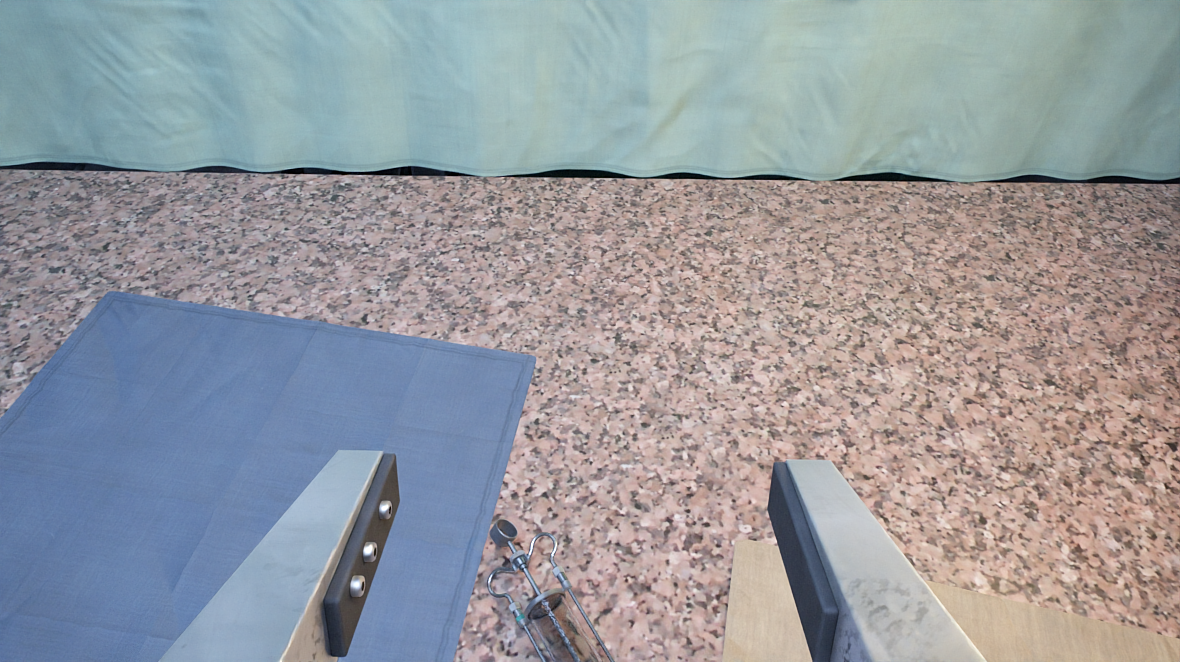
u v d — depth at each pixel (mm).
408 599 506
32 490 544
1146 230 812
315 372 627
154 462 564
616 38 731
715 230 775
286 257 716
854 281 736
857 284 733
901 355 675
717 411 624
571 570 526
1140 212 832
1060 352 688
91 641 479
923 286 736
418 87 756
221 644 91
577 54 742
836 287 729
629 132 795
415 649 485
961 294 732
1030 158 852
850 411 631
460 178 810
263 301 678
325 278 701
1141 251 788
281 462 570
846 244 772
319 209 764
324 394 613
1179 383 671
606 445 596
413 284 702
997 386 657
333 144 787
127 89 730
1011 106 794
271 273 701
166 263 702
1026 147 837
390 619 497
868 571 105
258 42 713
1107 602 533
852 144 818
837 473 127
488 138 784
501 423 603
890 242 777
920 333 694
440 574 519
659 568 531
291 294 685
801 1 713
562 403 621
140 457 566
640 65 744
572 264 731
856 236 781
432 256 728
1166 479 603
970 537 560
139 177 782
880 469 595
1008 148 831
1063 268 764
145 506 540
